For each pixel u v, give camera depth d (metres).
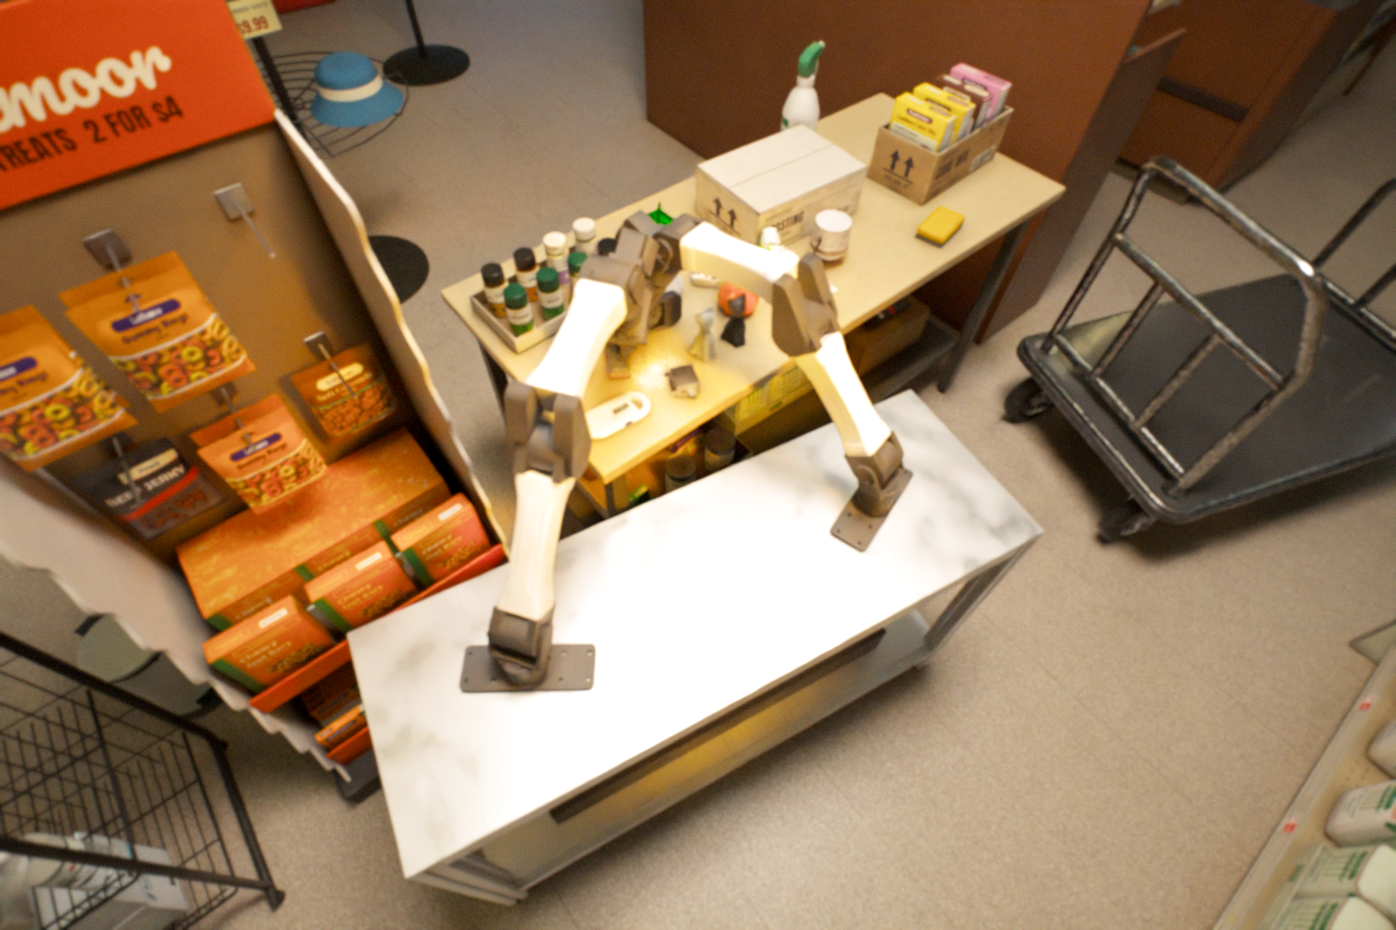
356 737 1.435
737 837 1.497
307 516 1.234
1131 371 1.940
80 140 0.768
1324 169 3.111
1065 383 1.909
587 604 1.086
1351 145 3.240
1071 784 1.566
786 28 2.357
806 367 1.042
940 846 1.490
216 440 1.039
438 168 3.041
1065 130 1.807
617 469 1.161
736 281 1.030
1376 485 2.068
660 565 1.128
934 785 1.562
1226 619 1.807
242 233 0.947
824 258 1.450
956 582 1.143
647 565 1.128
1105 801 1.545
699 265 1.056
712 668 1.027
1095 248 2.742
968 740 1.621
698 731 1.389
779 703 1.522
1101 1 1.595
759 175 1.464
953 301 2.392
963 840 1.497
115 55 0.741
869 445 1.067
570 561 1.131
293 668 1.219
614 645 1.047
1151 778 1.574
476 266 2.639
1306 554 1.925
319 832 1.494
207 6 0.764
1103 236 2.789
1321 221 2.871
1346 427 1.826
